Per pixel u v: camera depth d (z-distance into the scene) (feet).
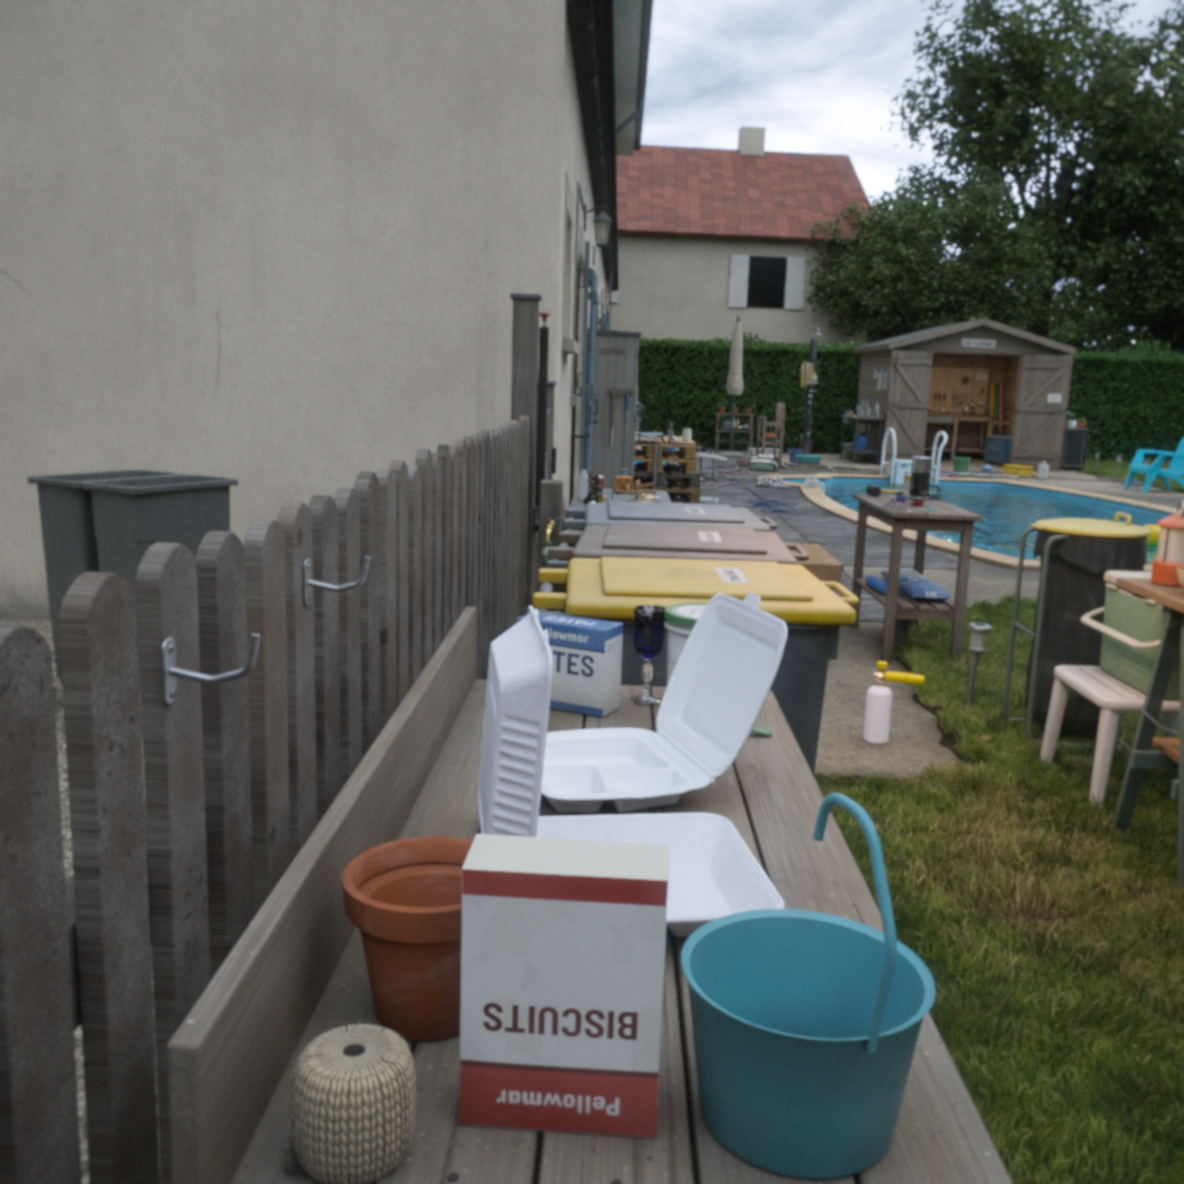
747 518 10.635
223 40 16.885
